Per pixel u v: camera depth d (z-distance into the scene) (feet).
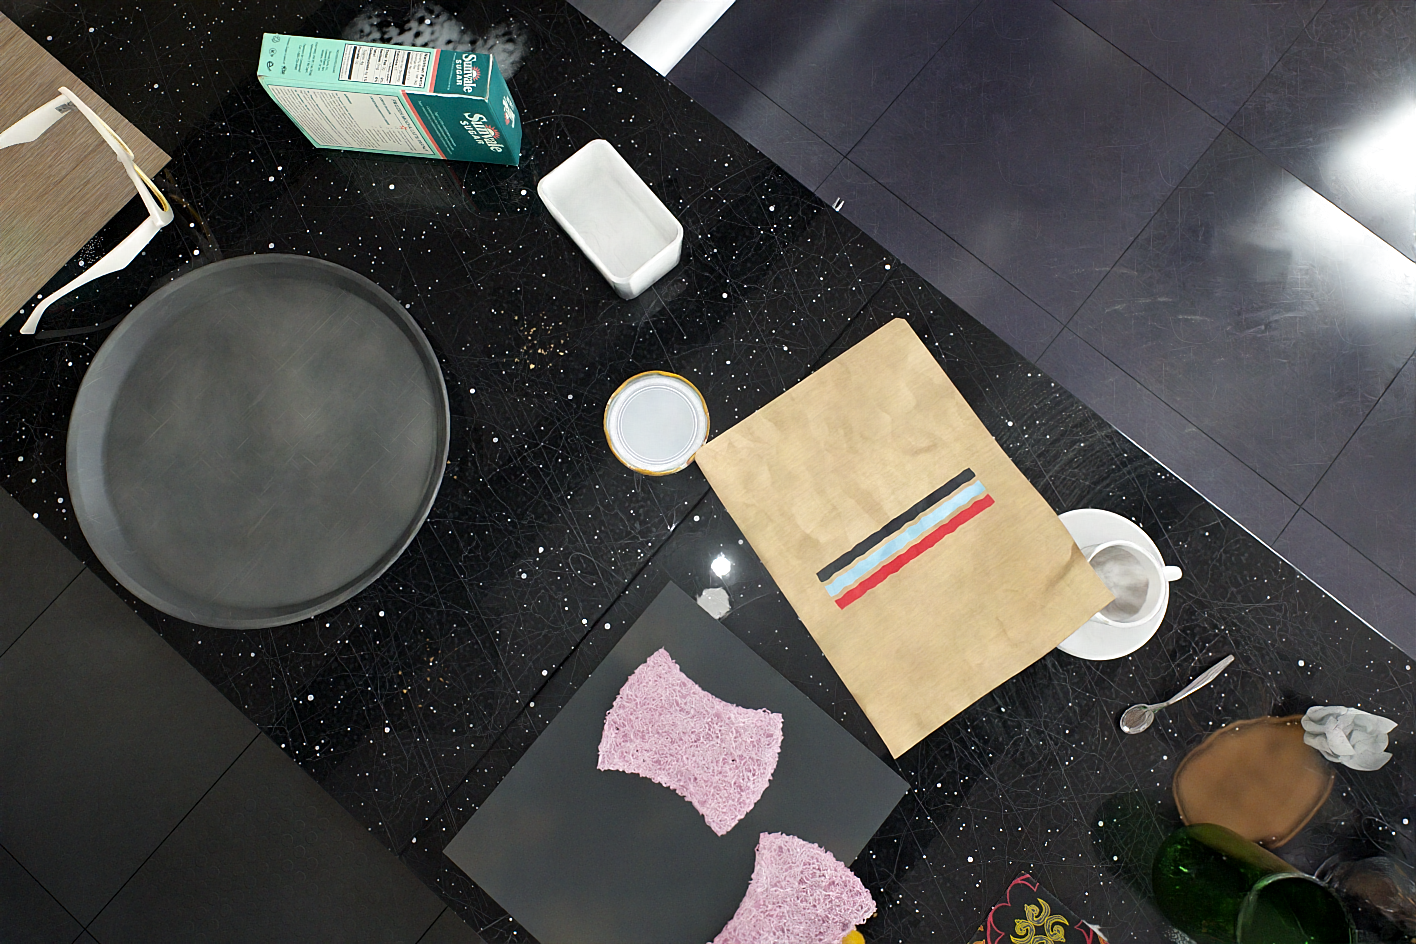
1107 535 1.923
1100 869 1.842
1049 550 1.839
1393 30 5.530
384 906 4.676
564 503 1.966
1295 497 5.045
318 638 1.916
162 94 2.127
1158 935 1.821
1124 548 1.799
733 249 2.065
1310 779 1.871
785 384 2.012
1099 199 5.341
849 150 5.389
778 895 1.787
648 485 1.973
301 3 2.167
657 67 4.300
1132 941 1.819
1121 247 5.291
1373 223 5.319
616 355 2.022
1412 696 1.901
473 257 2.060
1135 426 5.110
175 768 4.788
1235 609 1.931
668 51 4.295
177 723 4.827
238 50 2.146
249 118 2.117
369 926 4.659
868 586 1.932
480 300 2.043
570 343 2.027
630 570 1.942
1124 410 5.125
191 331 2.015
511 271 2.055
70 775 4.781
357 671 1.905
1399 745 1.885
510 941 1.817
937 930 1.822
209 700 4.847
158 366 2.001
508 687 1.900
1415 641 4.914
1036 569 1.854
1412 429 5.112
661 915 1.812
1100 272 5.264
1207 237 5.302
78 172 2.088
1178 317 5.219
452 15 2.163
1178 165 5.379
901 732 1.882
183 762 4.794
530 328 2.032
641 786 1.854
